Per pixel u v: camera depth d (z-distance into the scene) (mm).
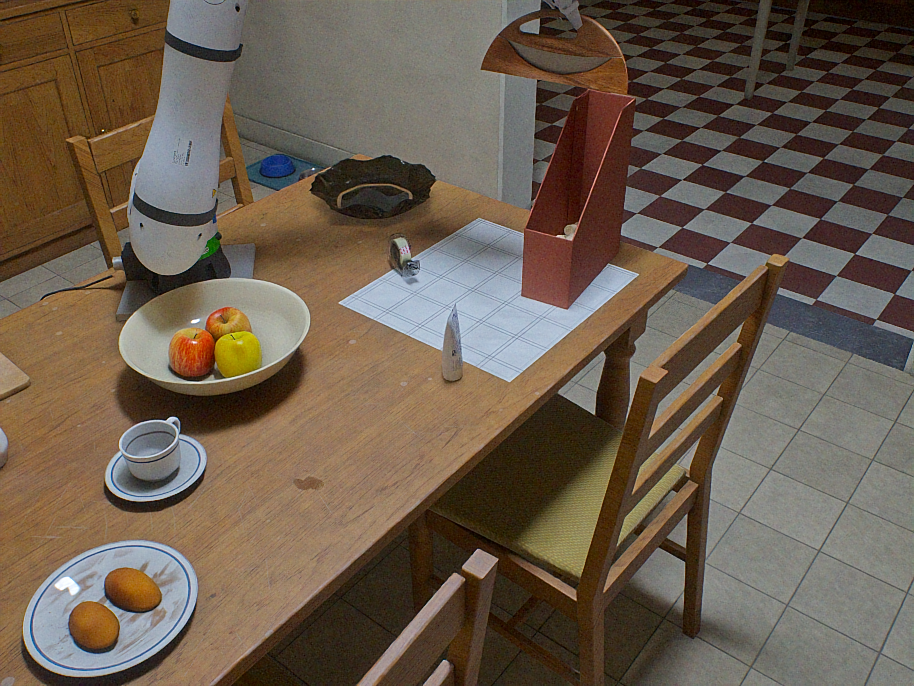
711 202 3677
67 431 1351
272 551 1153
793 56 4991
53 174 3171
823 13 5974
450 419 1368
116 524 1193
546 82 4910
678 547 1851
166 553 1126
